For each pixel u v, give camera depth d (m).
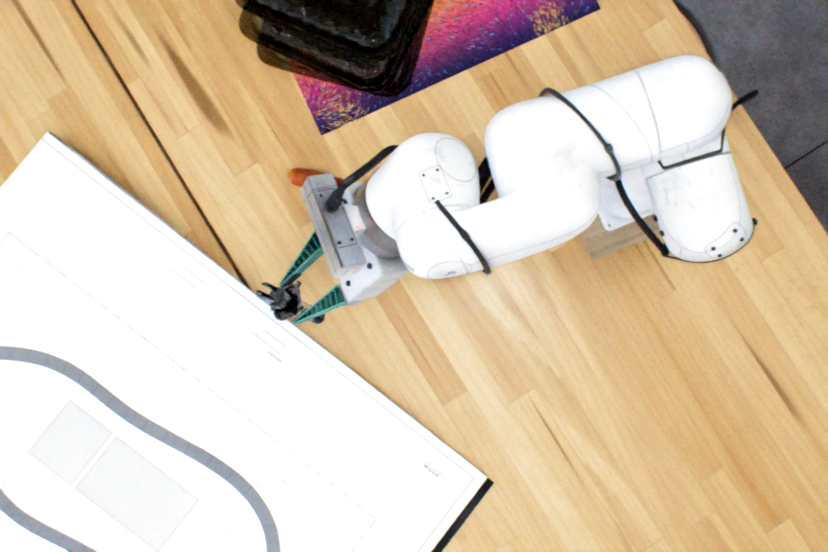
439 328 1.192
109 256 1.162
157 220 1.168
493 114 1.216
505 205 0.651
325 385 1.170
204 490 1.155
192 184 1.206
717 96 0.647
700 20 1.467
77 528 1.144
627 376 1.188
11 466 1.142
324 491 1.163
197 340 1.164
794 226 1.205
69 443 1.147
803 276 1.200
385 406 1.173
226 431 1.160
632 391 1.186
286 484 1.161
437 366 1.188
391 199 0.696
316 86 1.216
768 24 2.224
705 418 1.184
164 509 1.151
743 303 1.197
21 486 1.141
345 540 1.160
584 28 1.226
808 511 1.174
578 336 1.192
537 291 1.196
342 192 0.690
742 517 1.173
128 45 1.221
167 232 1.168
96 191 1.165
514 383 1.186
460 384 1.186
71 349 1.153
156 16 1.225
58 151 1.165
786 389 1.187
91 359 1.154
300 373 1.169
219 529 1.154
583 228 0.670
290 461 1.163
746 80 2.212
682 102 0.646
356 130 1.213
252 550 1.155
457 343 1.190
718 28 2.222
